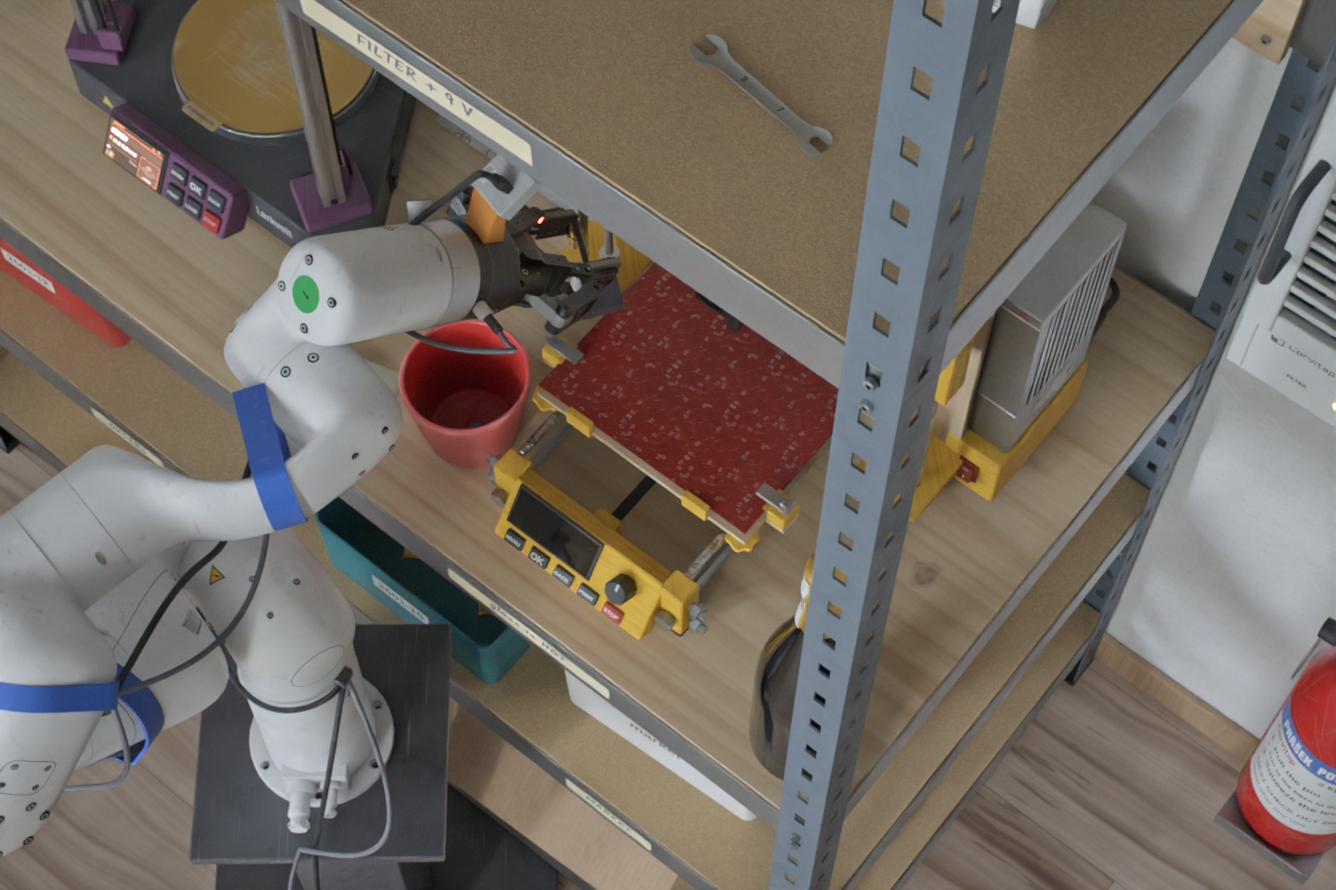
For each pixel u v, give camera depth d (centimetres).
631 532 198.9
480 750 243.6
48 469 284.7
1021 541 198.6
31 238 212.6
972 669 226.5
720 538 190.3
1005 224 126.7
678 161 128.6
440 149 217.3
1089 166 128.9
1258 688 255.0
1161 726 269.6
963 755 254.1
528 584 196.6
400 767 208.0
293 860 204.3
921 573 197.2
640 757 222.2
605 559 191.3
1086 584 230.9
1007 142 129.2
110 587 160.9
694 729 190.6
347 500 204.6
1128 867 261.7
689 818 219.4
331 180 202.8
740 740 190.2
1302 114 180.6
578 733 223.3
